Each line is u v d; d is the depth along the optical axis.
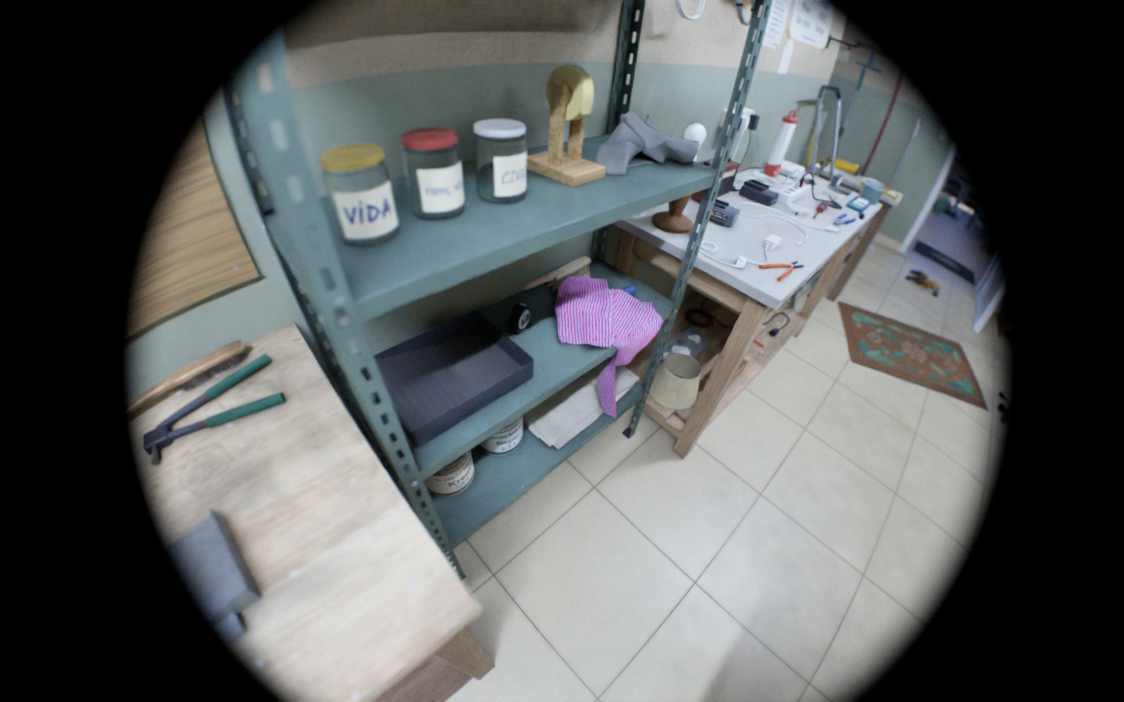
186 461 0.495
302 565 0.426
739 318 1.111
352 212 0.482
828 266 1.925
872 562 1.315
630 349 1.063
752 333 1.102
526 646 1.089
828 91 3.163
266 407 0.570
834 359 2.136
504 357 0.951
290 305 0.710
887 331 2.383
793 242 1.226
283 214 0.330
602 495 1.459
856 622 1.160
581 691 1.014
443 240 0.551
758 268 1.075
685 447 1.551
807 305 2.105
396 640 0.385
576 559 1.287
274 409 0.579
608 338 1.005
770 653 1.100
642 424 1.710
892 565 1.304
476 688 0.997
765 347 1.923
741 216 1.331
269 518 0.460
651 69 1.008
